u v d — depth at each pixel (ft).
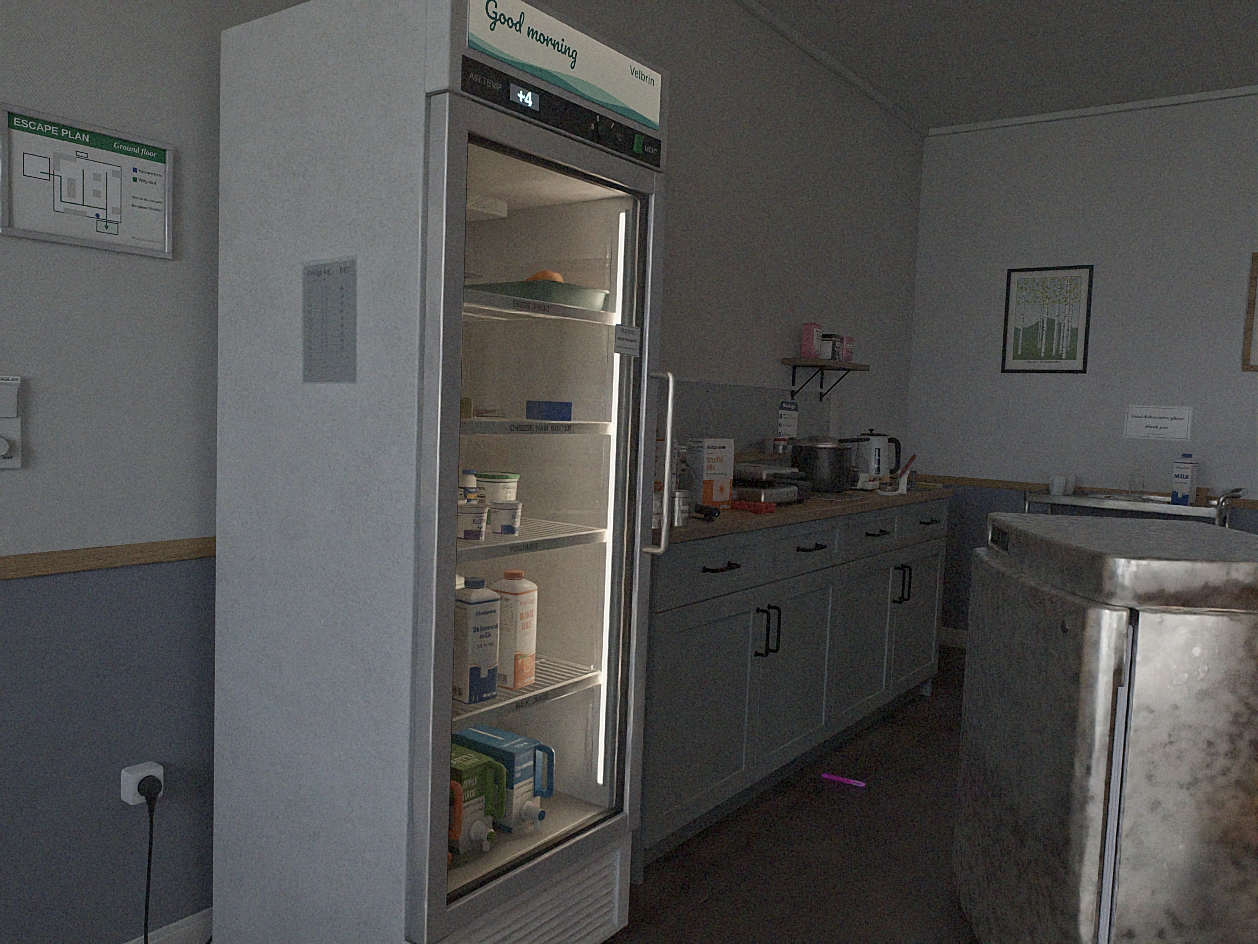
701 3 10.845
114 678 6.108
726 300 11.774
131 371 6.047
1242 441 14.076
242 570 6.237
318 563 5.763
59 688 5.844
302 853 5.962
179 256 6.238
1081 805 5.777
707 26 10.978
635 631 6.740
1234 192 14.025
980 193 16.133
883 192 15.416
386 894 5.501
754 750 9.276
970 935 7.389
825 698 10.547
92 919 6.113
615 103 6.101
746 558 8.908
